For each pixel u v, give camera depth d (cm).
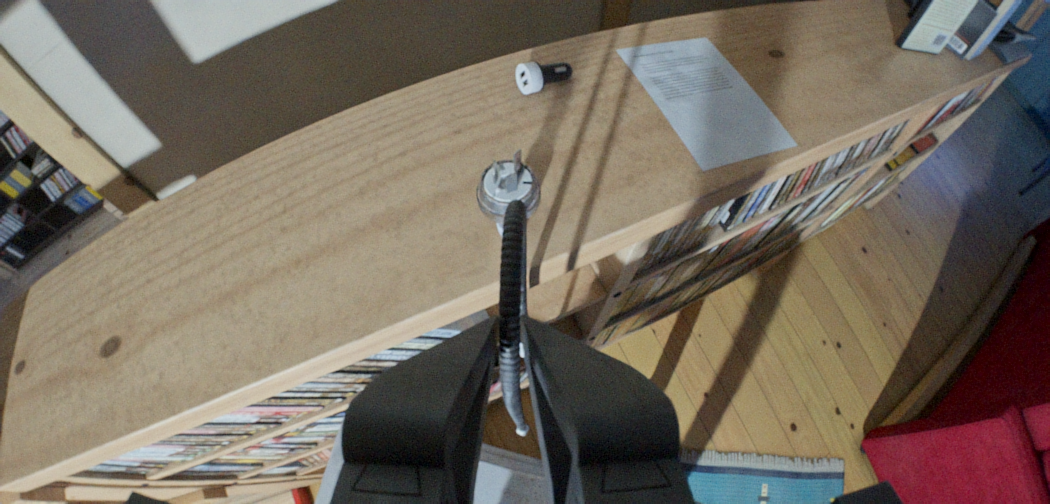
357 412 6.8
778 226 75.3
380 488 6.2
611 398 7.4
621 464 6.8
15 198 105.0
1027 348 68.1
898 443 86.3
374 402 7.1
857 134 38.0
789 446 107.9
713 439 110.3
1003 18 38.2
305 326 28.5
